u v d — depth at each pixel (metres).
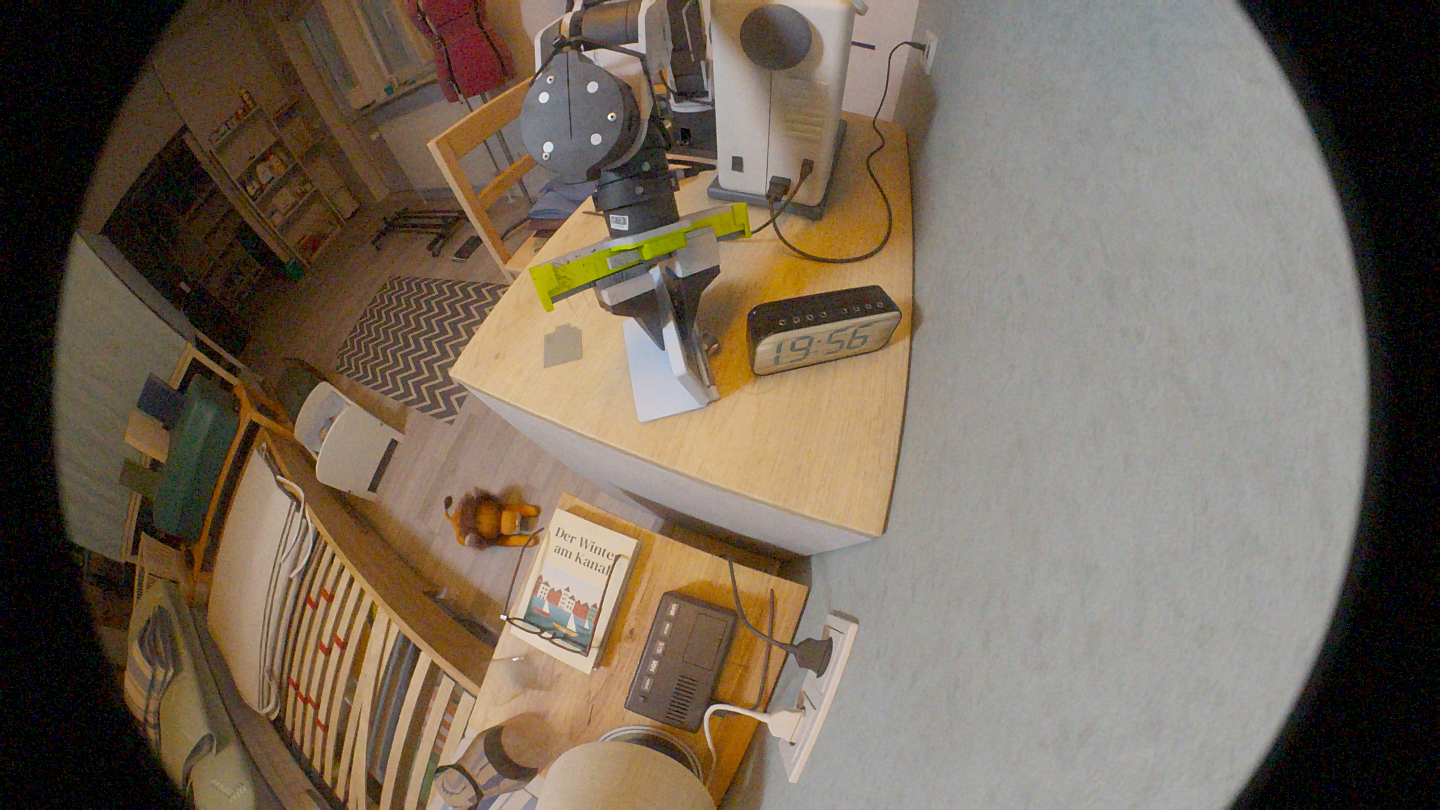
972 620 0.123
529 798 0.385
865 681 0.193
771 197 0.395
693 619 0.399
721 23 0.257
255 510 0.603
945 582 0.161
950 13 0.296
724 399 0.338
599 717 0.380
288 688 0.474
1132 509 0.061
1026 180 0.154
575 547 0.470
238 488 0.684
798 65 0.277
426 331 1.419
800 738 0.220
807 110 0.319
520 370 0.367
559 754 0.348
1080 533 0.081
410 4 0.531
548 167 0.161
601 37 0.156
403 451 1.143
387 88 1.136
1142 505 0.057
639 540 0.499
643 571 0.479
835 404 0.330
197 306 1.083
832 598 0.352
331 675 0.507
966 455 0.188
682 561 0.483
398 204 2.201
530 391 0.354
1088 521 0.079
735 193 0.459
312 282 1.894
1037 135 0.136
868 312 0.292
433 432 1.175
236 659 0.341
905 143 0.587
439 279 1.589
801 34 0.232
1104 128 0.076
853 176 0.513
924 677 0.135
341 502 0.962
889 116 0.942
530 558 0.966
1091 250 0.098
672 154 0.564
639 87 0.164
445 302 1.496
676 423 0.329
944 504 0.196
